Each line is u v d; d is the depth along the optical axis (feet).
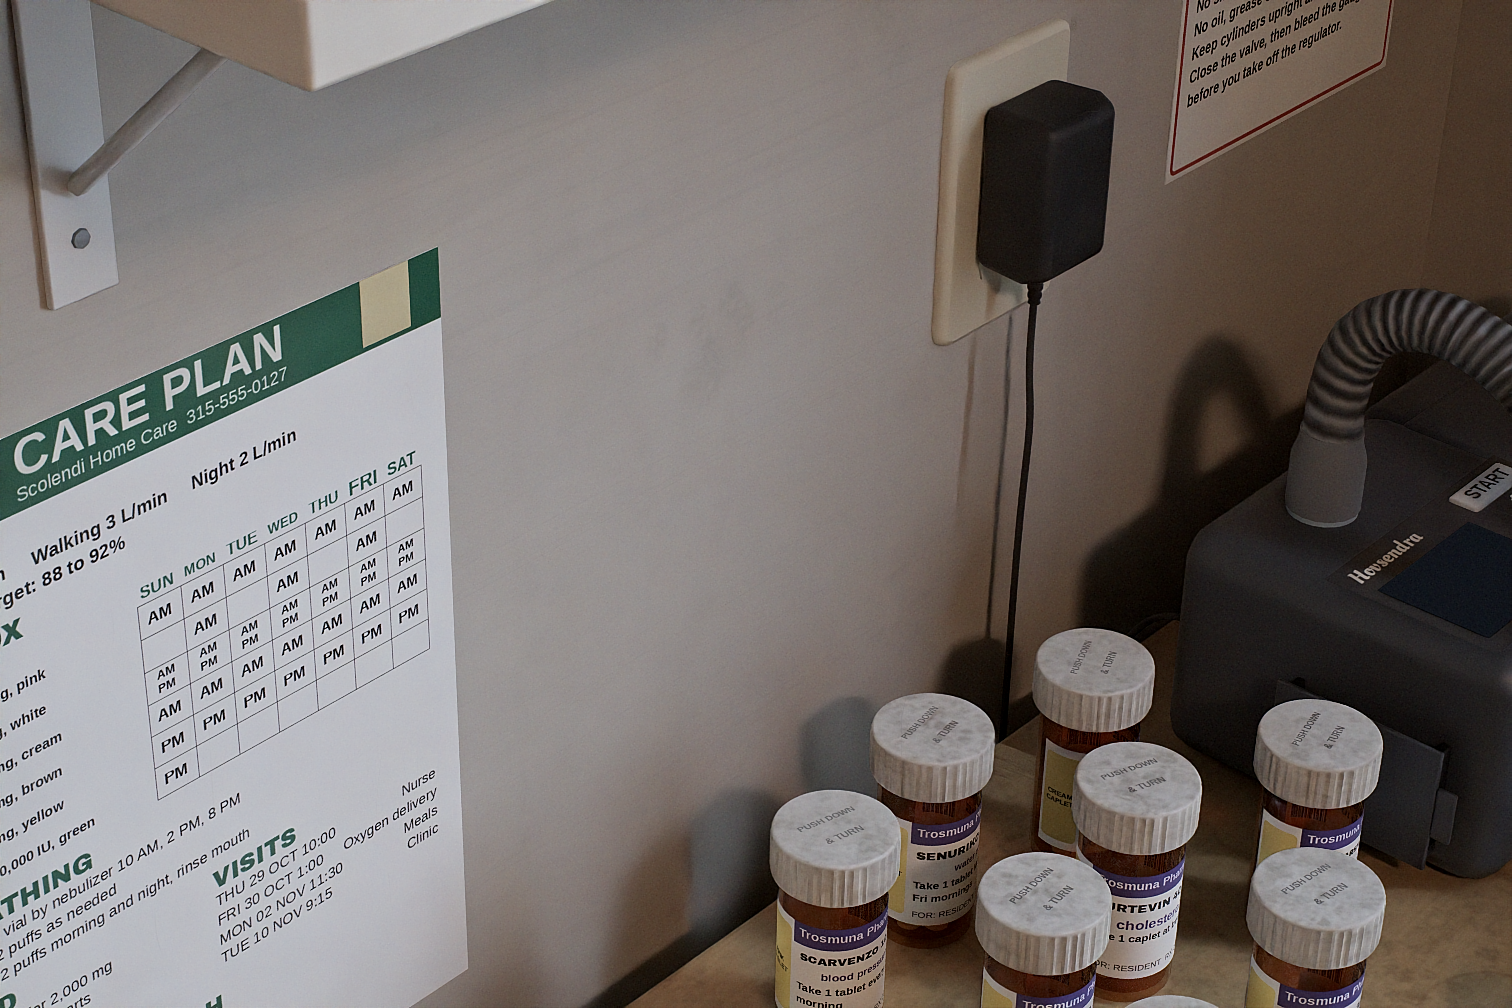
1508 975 3.492
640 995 3.693
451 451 3.047
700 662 3.529
